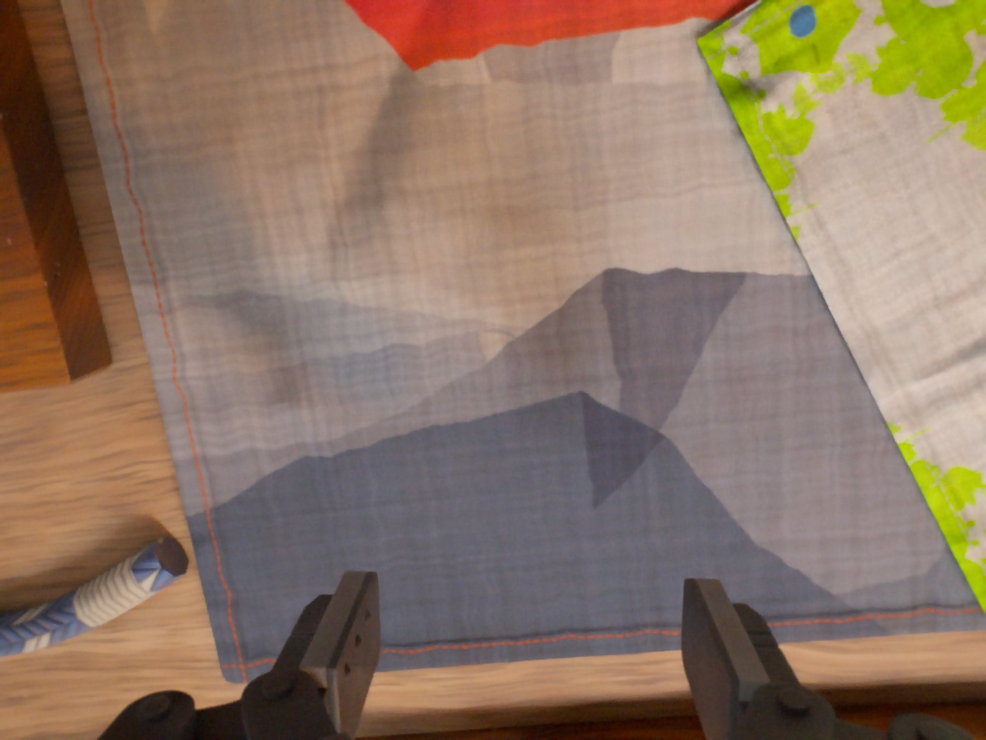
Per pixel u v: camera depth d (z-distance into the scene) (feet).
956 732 0.373
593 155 0.648
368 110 0.652
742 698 0.420
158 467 0.756
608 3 0.618
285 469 0.741
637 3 0.617
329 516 0.750
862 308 0.654
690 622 0.517
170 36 0.648
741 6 0.612
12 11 0.645
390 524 0.747
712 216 0.653
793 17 0.601
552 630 0.763
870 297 0.650
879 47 0.599
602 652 0.765
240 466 0.743
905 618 0.733
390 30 0.635
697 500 0.718
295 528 0.756
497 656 0.775
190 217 0.686
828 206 0.633
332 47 0.641
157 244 0.694
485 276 0.680
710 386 0.690
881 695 0.762
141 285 0.705
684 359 0.686
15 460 0.765
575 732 0.786
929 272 0.639
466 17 0.628
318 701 0.401
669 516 0.724
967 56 0.597
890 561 0.720
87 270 0.704
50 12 0.657
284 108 0.656
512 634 0.768
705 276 0.666
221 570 0.773
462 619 0.767
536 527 0.737
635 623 0.755
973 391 0.661
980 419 0.668
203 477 0.749
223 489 0.751
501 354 0.696
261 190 0.675
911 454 0.688
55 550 0.787
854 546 0.718
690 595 0.516
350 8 0.633
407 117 0.651
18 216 0.629
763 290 0.666
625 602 0.750
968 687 0.753
